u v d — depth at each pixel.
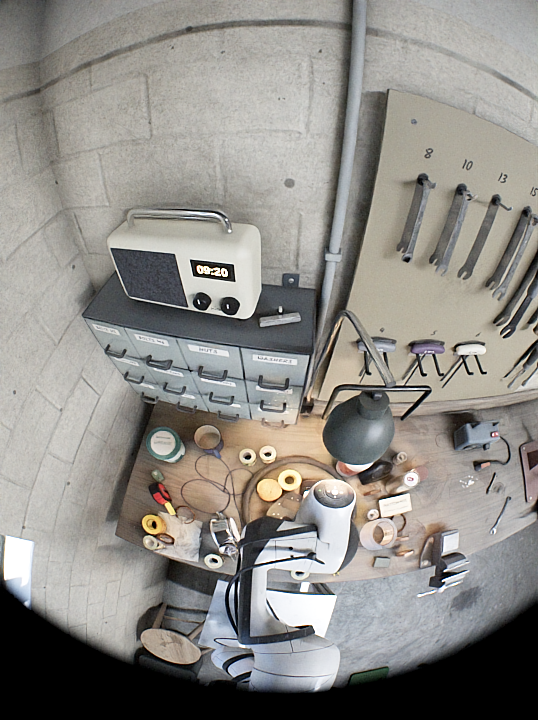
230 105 0.321
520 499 0.456
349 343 0.579
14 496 0.206
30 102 0.255
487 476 0.592
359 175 0.372
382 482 0.663
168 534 0.497
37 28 0.147
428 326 0.519
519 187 0.292
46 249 0.427
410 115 0.273
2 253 0.301
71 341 0.527
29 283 0.384
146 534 0.479
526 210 0.311
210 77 0.292
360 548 0.486
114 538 0.499
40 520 0.242
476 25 0.160
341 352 0.604
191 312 0.467
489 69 0.206
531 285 0.374
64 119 0.320
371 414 0.314
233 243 0.358
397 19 0.198
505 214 0.330
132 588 0.422
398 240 0.401
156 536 0.467
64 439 0.446
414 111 0.268
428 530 0.493
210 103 0.320
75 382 0.530
